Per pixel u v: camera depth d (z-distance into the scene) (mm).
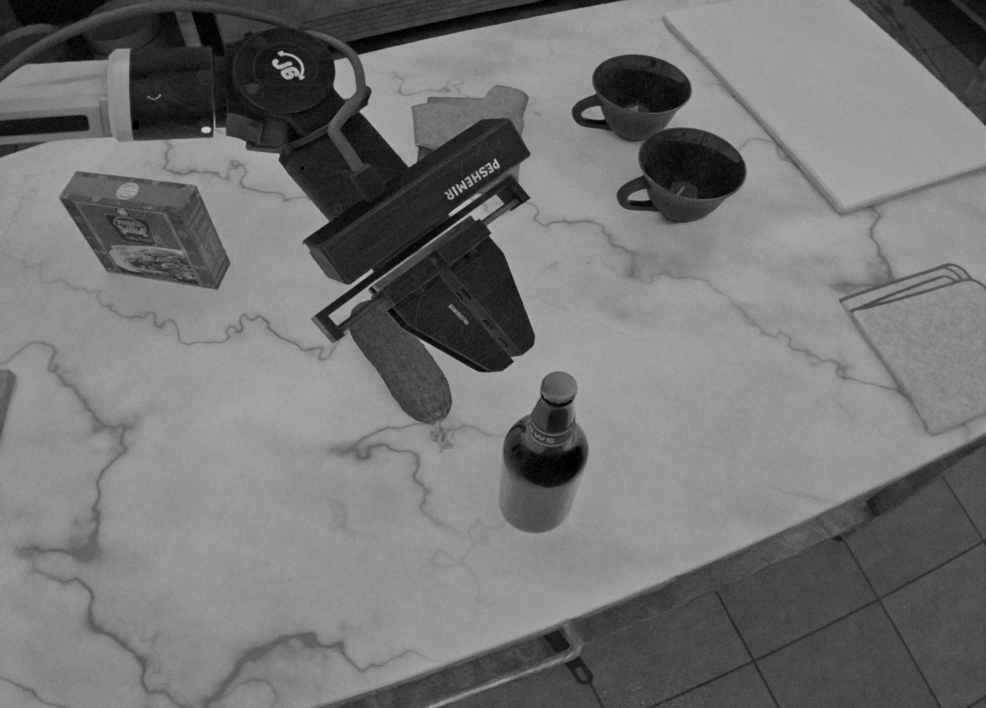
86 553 635
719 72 962
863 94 949
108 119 417
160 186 691
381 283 459
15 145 2136
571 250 818
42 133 409
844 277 808
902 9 2592
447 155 404
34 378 725
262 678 587
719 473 689
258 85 424
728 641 1450
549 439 503
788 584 1510
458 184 405
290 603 621
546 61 981
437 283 468
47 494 662
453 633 612
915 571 1520
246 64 423
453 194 405
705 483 684
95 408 710
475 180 409
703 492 680
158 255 744
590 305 782
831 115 923
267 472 682
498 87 931
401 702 1205
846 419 719
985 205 874
